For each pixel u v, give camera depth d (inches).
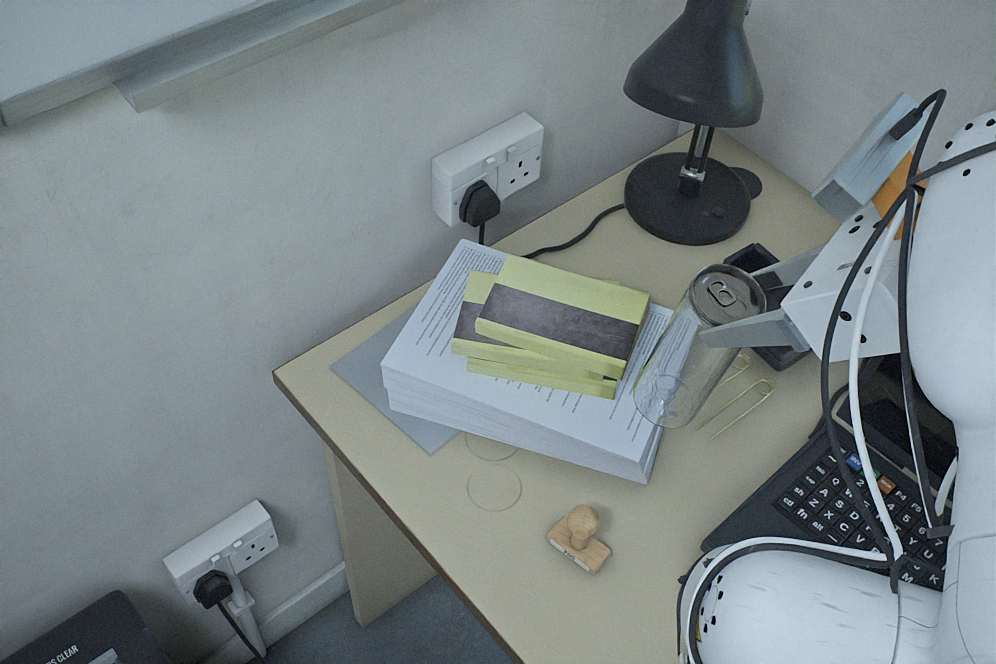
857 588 20.43
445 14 42.10
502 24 44.83
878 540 21.04
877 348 24.88
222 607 56.26
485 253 47.86
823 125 52.49
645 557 41.23
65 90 32.04
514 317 42.05
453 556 40.88
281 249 44.49
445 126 46.64
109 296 39.61
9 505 43.26
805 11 49.84
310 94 39.94
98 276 38.61
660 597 40.18
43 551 46.67
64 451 43.42
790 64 52.19
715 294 30.54
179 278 41.50
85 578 50.11
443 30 42.62
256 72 37.50
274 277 45.35
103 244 37.81
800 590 20.34
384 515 60.02
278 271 45.28
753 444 44.89
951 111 46.31
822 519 41.81
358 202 45.94
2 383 38.79
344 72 40.40
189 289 42.28
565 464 43.81
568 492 42.96
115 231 37.80
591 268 51.06
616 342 41.46
